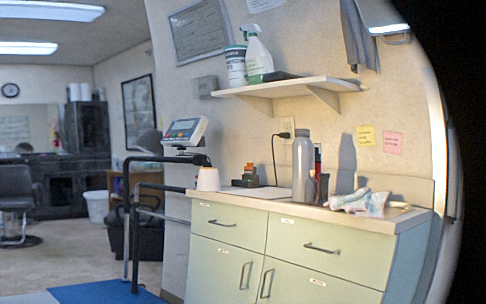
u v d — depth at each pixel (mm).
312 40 910
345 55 797
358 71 769
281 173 1193
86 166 4904
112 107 4750
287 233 864
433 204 575
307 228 792
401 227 518
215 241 1175
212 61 1467
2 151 4344
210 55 1451
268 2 1030
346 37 706
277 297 891
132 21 3069
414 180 635
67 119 5059
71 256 3245
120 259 3033
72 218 5021
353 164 879
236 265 1073
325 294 719
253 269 997
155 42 1853
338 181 935
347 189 901
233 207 1080
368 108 774
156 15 1771
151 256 2933
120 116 4570
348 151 892
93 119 5065
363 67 743
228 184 1520
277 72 925
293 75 923
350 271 647
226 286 1118
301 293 802
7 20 3080
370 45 657
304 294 791
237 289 1065
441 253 579
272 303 908
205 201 1215
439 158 540
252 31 1047
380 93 711
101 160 4934
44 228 4493
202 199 1230
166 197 2011
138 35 3520
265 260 948
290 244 853
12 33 3497
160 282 2442
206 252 1224
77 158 4865
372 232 587
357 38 673
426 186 591
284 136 1126
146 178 3802
